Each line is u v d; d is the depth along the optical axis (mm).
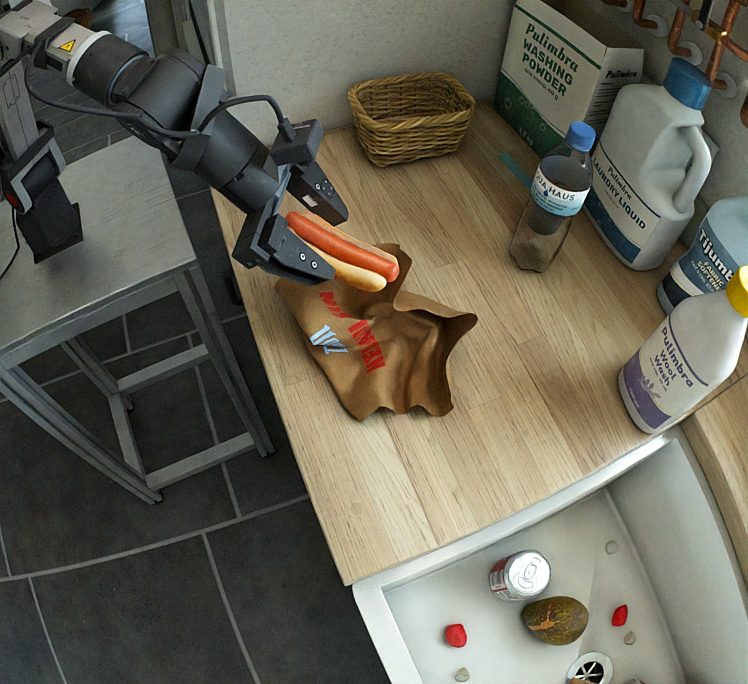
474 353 577
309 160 415
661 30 527
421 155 714
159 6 1890
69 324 650
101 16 2929
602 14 637
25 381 716
